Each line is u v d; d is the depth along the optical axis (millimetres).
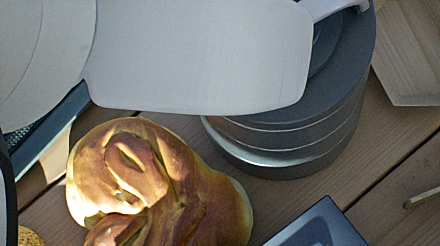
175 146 979
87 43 431
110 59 464
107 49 464
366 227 997
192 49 455
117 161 969
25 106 415
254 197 1007
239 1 454
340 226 913
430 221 995
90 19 430
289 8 476
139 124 984
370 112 1017
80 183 973
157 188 964
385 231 995
